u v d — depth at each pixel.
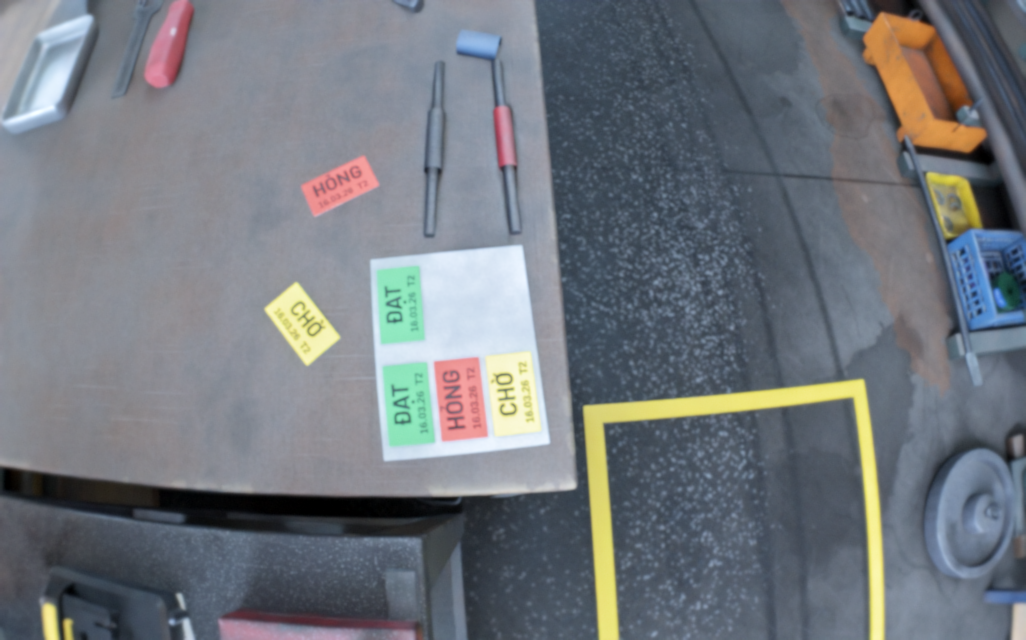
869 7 1.723
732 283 1.348
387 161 0.414
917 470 1.233
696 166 1.445
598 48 1.548
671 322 1.303
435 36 0.457
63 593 0.256
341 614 0.313
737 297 1.338
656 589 1.111
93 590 0.270
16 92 0.396
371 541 0.331
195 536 0.317
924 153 1.568
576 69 1.515
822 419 1.258
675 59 1.563
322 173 0.407
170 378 0.349
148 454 0.330
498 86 0.432
